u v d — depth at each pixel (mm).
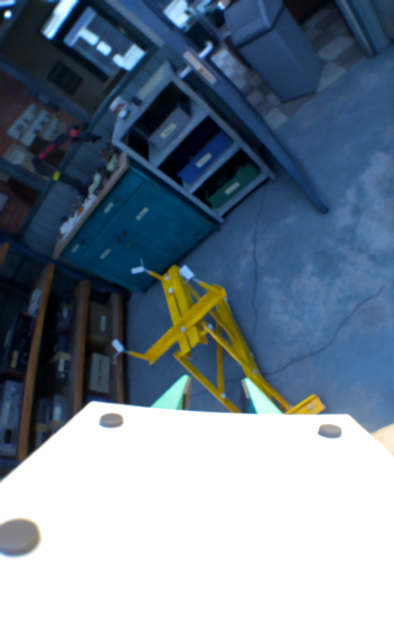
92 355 2233
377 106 1592
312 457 56
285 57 1843
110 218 1929
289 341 1463
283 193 1887
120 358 2269
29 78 1534
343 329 1292
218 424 71
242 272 1875
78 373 1917
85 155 2031
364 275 1313
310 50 1953
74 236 1976
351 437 64
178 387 155
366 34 1625
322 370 1287
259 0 1565
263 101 2519
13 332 1728
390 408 1029
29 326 1839
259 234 1898
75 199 2290
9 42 3808
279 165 2020
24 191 3012
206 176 1881
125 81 1693
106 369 2260
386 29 1561
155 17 782
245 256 1911
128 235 2046
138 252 2184
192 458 55
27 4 3437
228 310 1675
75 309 2367
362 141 1586
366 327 1221
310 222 1648
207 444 61
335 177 1637
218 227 2206
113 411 74
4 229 2431
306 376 1329
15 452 1347
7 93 3672
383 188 1392
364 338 1209
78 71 4537
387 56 1667
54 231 2478
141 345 2345
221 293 1202
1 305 2205
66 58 4308
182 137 1649
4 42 3780
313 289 1479
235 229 2083
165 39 844
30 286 2442
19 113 3670
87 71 4578
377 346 1158
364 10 1503
